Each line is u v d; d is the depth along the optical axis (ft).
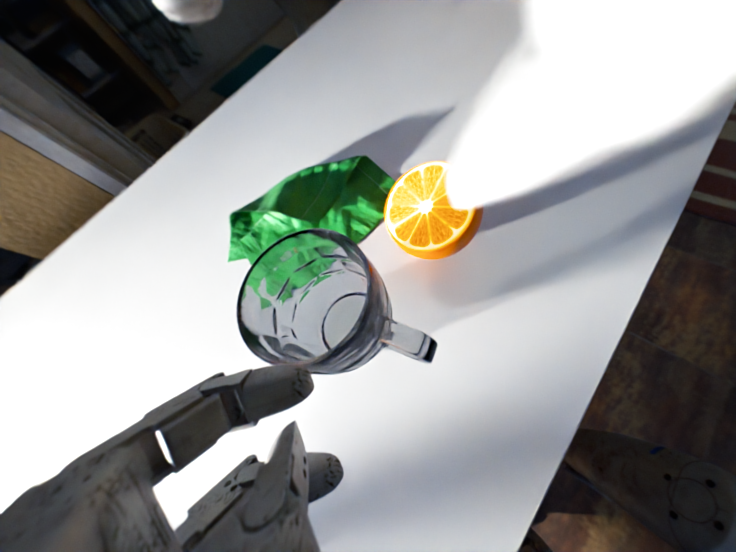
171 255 1.288
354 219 1.120
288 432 0.414
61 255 1.485
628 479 1.015
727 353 2.630
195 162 1.581
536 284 0.853
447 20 1.627
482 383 0.770
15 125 1.343
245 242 1.184
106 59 7.616
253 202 1.221
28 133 1.386
